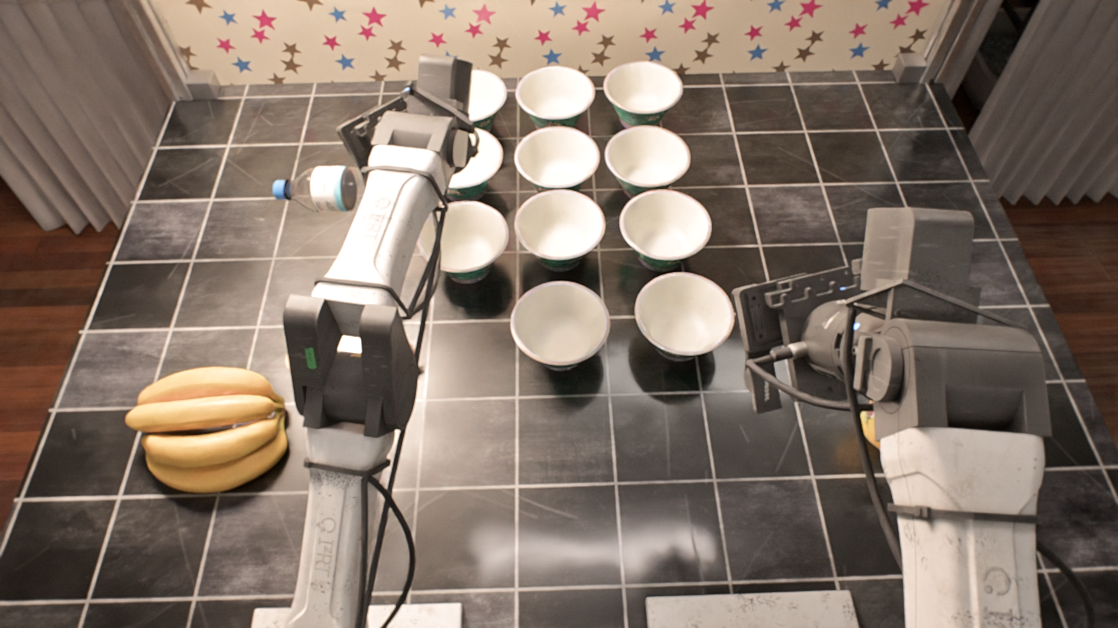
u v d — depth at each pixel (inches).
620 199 44.26
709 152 46.43
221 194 44.67
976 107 91.89
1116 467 34.70
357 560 24.77
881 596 31.54
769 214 43.55
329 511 24.26
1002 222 43.13
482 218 40.98
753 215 43.51
